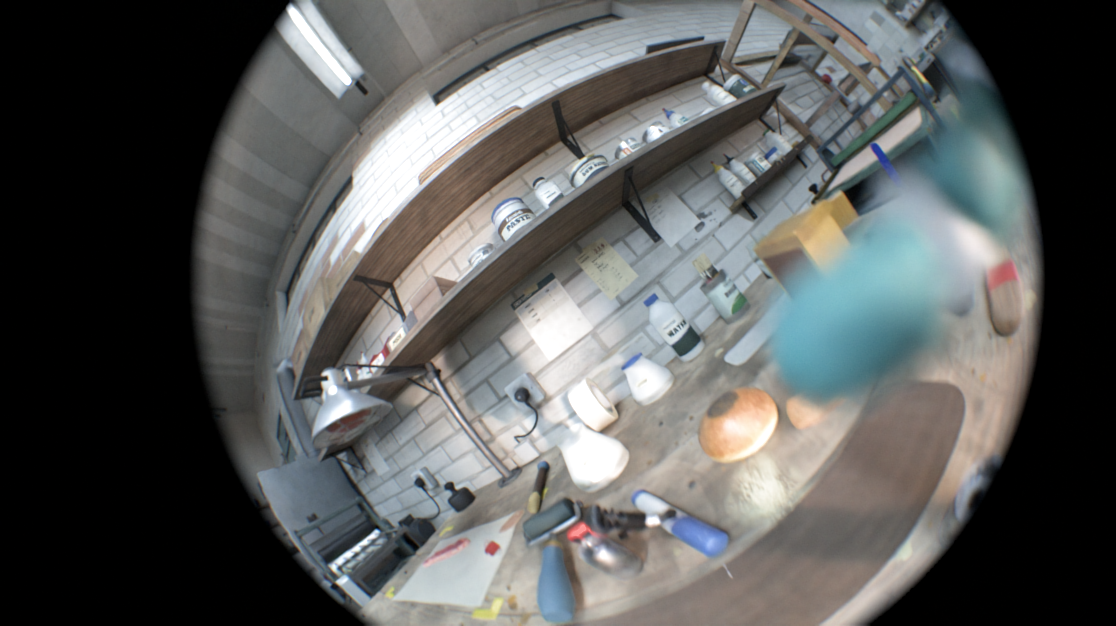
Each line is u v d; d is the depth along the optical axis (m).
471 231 0.687
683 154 0.669
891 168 0.178
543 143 0.695
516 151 0.646
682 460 0.230
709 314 0.661
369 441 0.525
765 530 0.085
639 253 0.686
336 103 0.531
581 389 0.485
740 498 0.129
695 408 0.322
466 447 0.569
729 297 0.513
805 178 0.761
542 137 0.669
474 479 0.548
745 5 0.486
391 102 0.796
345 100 0.578
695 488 0.174
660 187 0.722
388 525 0.274
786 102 0.843
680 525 0.120
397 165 0.729
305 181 0.643
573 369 0.627
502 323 0.642
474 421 0.590
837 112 0.881
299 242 0.704
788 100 0.848
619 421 0.472
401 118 0.786
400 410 0.572
